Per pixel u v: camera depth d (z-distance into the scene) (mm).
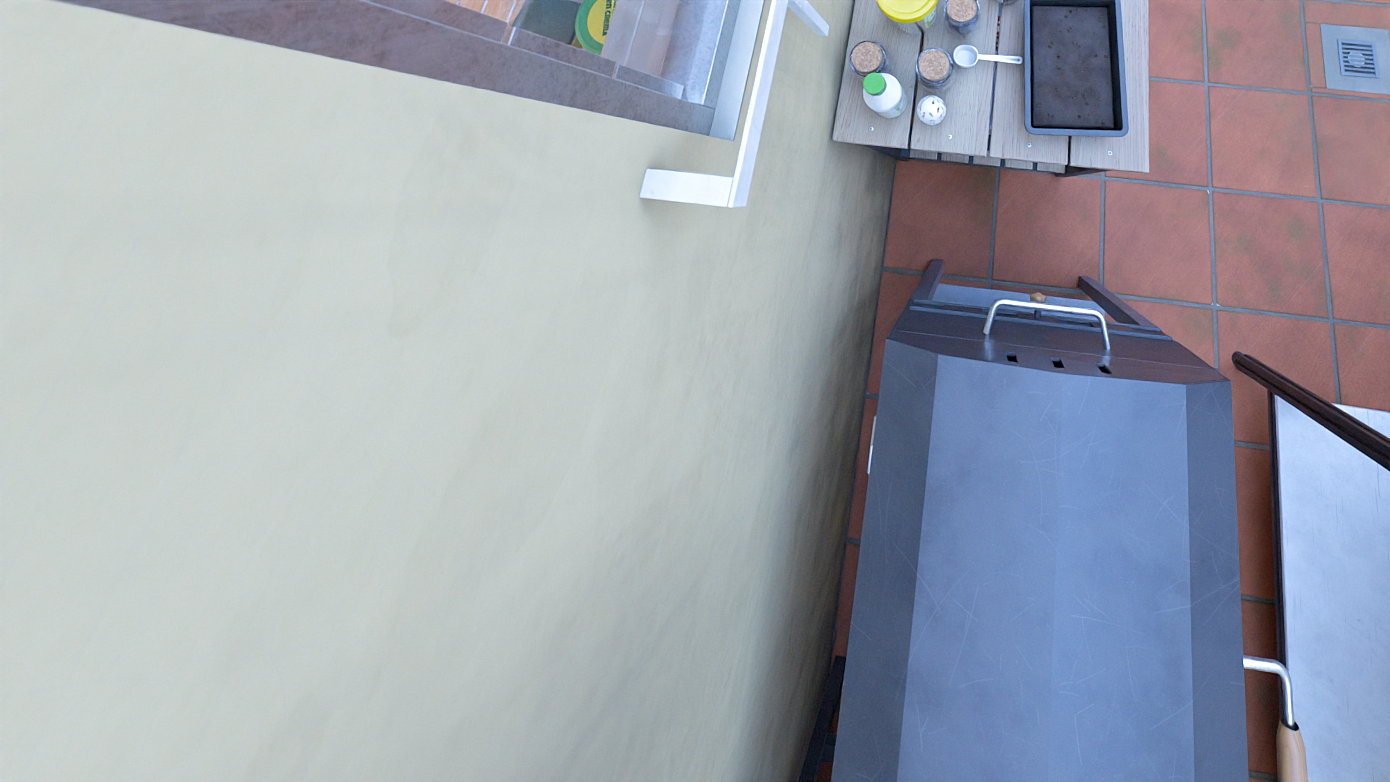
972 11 863
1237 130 1654
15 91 139
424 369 251
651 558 462
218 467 183
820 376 980
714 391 555
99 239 154
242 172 183
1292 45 1729
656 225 427
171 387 171
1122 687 573
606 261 371
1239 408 1438
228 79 177
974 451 642
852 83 918
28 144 141
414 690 260
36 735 151
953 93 909
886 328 1515
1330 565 1154
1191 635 591
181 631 178
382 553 239
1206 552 624
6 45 137
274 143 190
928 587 608
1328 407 1091
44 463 148
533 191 304
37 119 142
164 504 171
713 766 639
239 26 198
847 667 622
